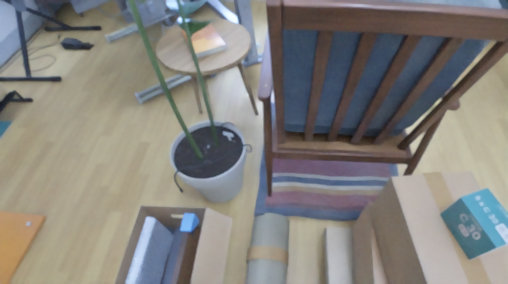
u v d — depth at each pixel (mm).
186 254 855
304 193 1252
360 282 823
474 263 522
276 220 1031
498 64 1811
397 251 626
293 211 1198
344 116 833
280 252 975
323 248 1117
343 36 557
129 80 1717
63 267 1074
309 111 817
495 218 482
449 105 721
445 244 545
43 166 1351
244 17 1497
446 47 538
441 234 557
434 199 601
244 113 1544
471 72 604
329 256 959
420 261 528
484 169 1329
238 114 1540
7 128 1495
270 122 899
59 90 1675
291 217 1194
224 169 1023
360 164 1340
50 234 1151
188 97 1621
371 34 522
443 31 491
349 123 908
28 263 1081
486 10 451
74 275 1057
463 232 523
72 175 1319
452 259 528
